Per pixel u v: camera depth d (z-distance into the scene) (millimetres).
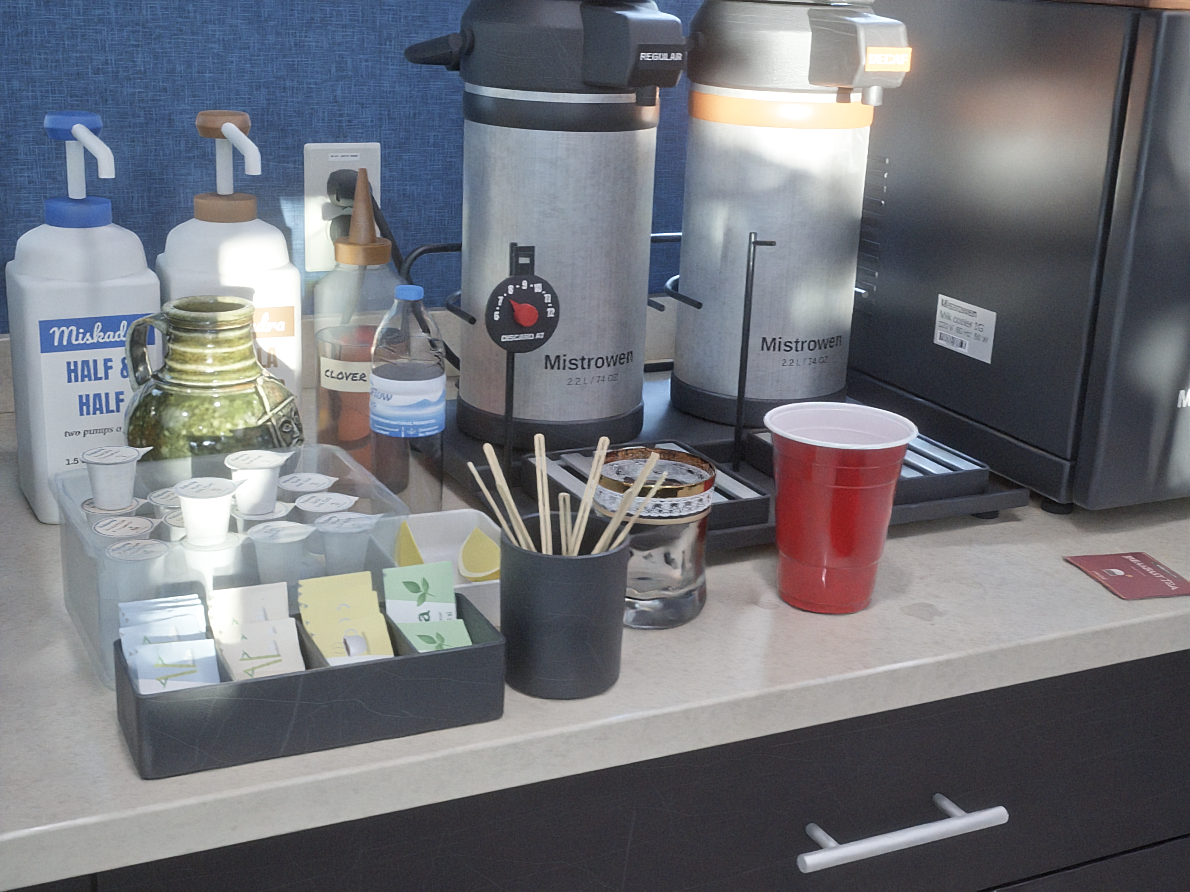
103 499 919
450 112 1453
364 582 869
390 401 1035
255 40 1358
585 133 1115
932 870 1040
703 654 941
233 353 1011
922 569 1087
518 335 1083
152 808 753
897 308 1332
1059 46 1133
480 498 1140
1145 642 1029
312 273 1440
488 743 827
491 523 1045
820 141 1202
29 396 1068
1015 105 1180
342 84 1402
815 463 965
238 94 1365
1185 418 1165
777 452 990
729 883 963
